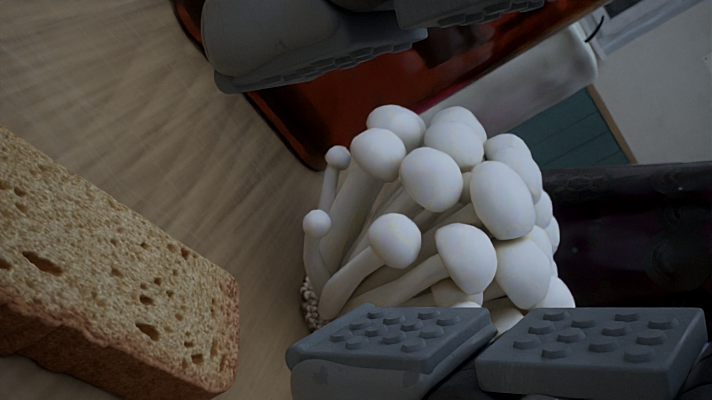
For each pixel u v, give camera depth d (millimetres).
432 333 90
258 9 85
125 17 233
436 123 220
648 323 79
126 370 148
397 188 244
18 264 131
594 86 3713
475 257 189
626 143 3764
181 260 172
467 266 188
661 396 69
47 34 194
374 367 88
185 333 160
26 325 130
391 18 87
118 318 145
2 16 183
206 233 213
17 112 171
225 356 169
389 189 370
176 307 162
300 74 91
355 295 236
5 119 166
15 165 142
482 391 80
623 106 3723
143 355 146
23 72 179
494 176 198
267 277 229
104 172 187
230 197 234
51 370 142
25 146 147
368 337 95
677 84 3639
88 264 145
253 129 272
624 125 3756
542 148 3860
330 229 227
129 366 147
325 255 232
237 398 188
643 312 83
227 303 179
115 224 158
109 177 188
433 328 91
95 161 186
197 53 263
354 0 77
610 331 78
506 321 207
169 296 163
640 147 3782
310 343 97
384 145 208
